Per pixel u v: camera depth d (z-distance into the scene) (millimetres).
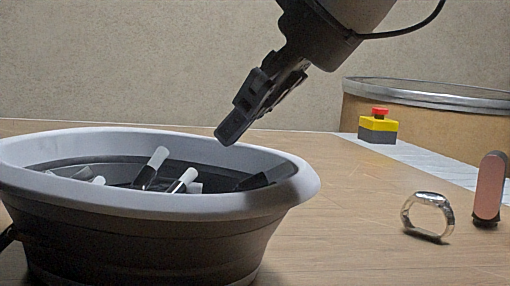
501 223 1025
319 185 697
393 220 983
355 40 655
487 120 1817
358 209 1025
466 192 1214
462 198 1164
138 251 583
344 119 2049
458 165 1478
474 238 932
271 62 670
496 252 878
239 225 602
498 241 929
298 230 889
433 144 1832
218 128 731
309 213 976
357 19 652
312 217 957
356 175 1267
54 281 630
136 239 575
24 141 731
